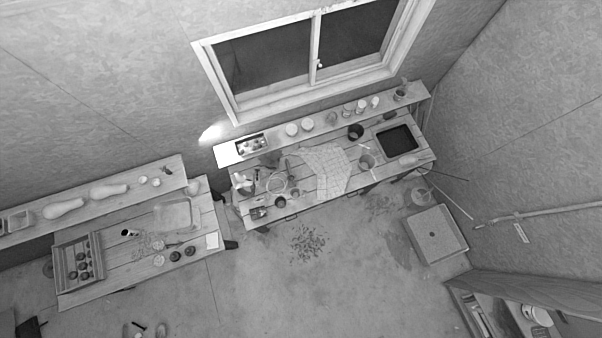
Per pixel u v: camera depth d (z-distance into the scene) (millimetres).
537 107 1645
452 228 2901
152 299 2665
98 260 1999
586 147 1467
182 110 1436
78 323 2579
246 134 1957
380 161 2298
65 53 922
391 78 1989
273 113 1814
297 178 2228
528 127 1742
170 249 2104
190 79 1250
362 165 2274
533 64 1584
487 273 2525
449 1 1422
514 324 2206
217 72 1368
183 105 1401
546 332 1872
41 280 2702
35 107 1078
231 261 2804
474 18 1660
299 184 2211
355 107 2060
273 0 1030
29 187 1567
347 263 2823
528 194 1907
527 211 1962
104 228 2158
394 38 1665
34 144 1264
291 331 2595
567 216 1694
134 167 1800
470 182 2434
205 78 1280
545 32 1470
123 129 1401
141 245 2110
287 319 2630
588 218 1579
